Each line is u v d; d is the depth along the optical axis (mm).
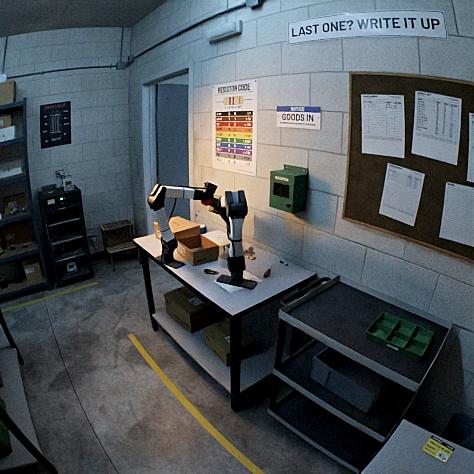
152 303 2248
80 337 2160
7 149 2411
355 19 1066
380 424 980
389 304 1273
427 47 867
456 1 648
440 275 1096
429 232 1099
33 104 2457
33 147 2624
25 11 1520
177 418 1541
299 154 1575
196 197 1694
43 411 1370
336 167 1418
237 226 1424
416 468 471
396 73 1018
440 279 1098
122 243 3718
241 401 1697
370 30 1035
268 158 1756
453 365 1063
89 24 2425
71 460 1089
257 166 1843
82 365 1864
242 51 1681
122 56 2944
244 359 1839
